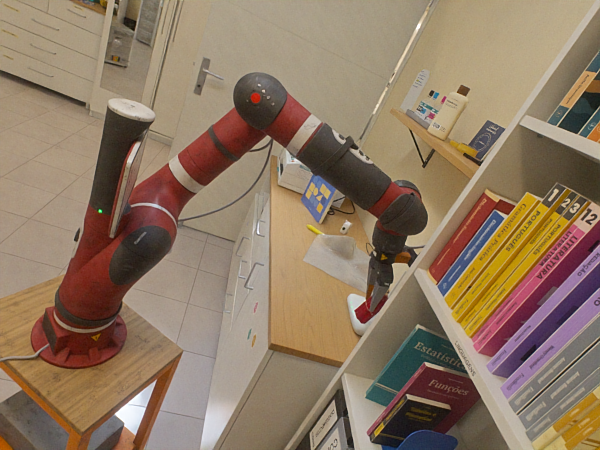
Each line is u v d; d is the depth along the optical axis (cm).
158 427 143.6
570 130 60.7
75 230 215.0
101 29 327.7
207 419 142.9
